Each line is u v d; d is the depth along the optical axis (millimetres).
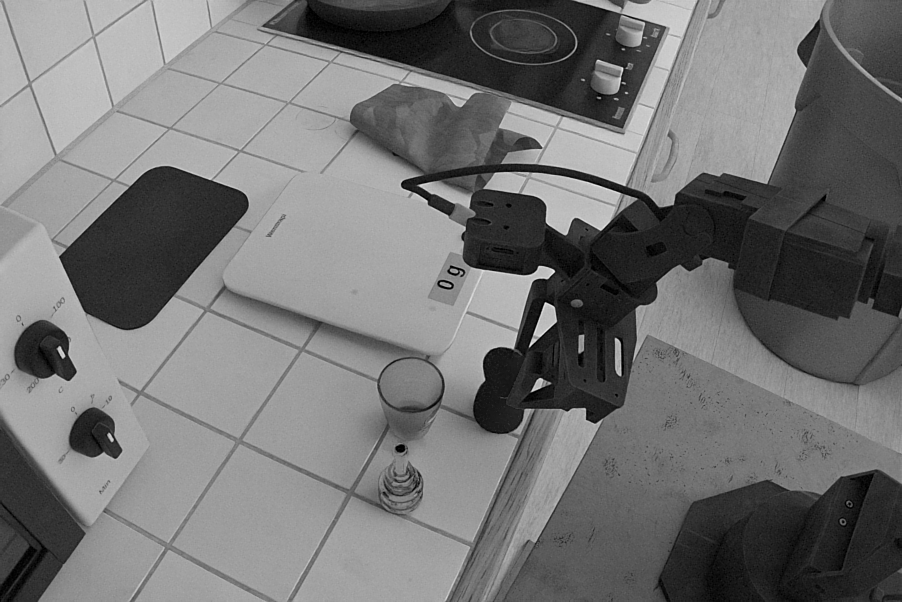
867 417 1685
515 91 900
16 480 402
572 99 897
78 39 751
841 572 477
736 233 401
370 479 562
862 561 470
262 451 572
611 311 480
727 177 429
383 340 630
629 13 1069
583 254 463
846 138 1368
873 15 1576
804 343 1699
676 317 1862
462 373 632
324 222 715
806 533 558
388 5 1016
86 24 753
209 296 669
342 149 818
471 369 635
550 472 1559
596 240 465
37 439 415
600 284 464
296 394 607
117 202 739
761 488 684
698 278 1956
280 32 966
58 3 704
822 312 366
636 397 759
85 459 468
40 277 379
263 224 708
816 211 388
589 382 450
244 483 552
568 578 629
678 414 748
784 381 1746
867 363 1667
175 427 578
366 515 542
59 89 751
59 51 731
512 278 706
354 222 717
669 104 915
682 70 972
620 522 666
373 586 506
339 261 683
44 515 437
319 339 646
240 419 588
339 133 835
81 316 423
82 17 744
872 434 1653
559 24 1019
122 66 834
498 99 822
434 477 567
